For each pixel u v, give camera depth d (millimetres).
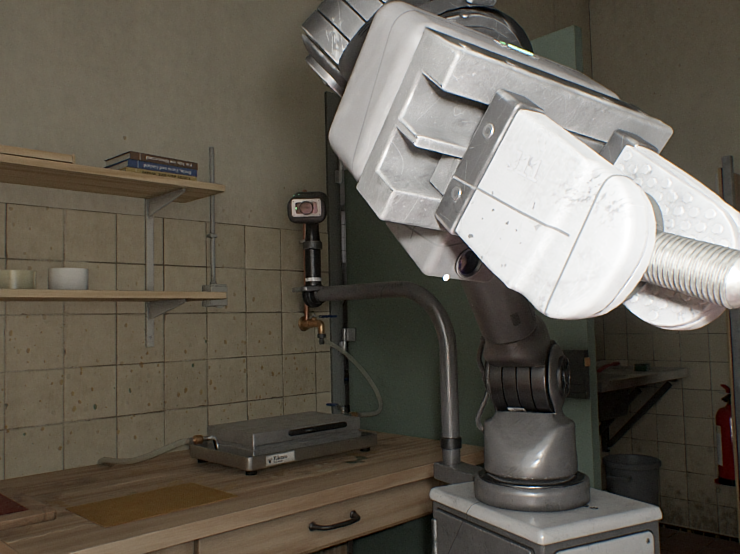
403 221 202
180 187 1946
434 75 183
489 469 768
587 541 684
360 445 1956
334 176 2662
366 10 281
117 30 2096
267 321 2416
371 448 2041
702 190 187
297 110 2571
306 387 2519
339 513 1634
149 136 2148
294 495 1507
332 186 2652
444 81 179
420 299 1012
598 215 157
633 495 3555
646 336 3926
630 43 4038
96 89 2039
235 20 2400
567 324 1955
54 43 1961
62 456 1907
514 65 194
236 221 2353
